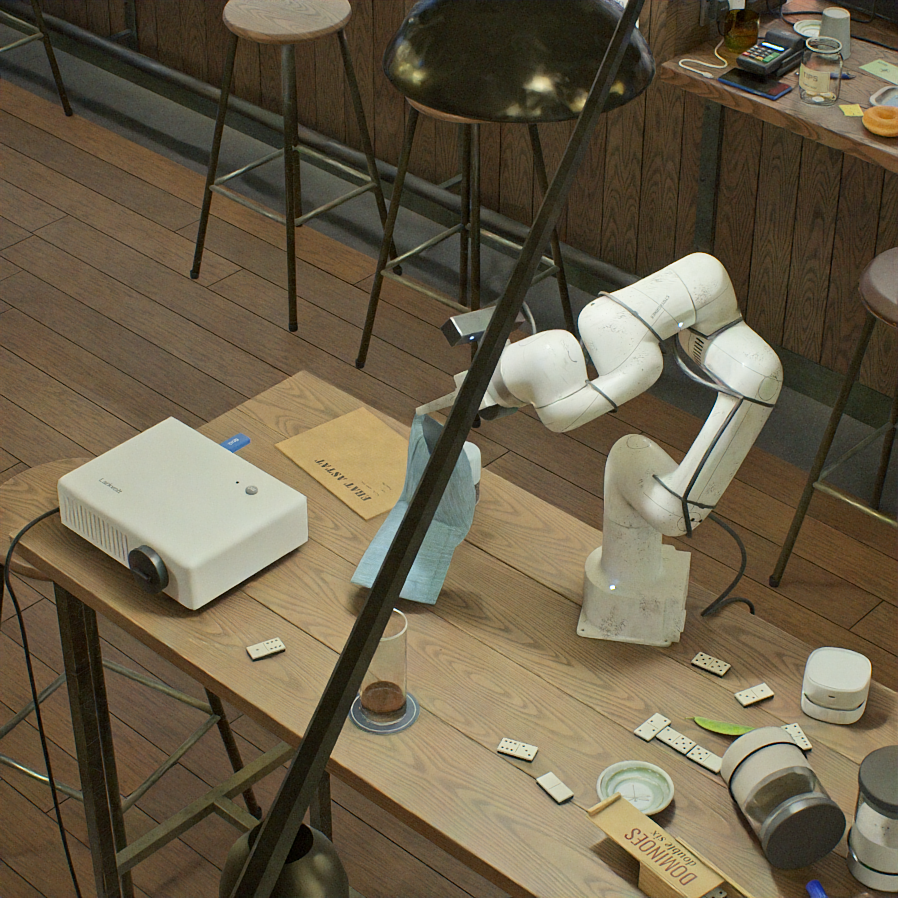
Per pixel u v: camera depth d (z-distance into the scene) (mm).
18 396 5172
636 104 5191
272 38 5097
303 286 5605
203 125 6375
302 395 3380
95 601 2973
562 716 2770
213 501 2983
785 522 4779
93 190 6040
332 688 692
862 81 4676
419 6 2364
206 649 2873
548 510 3136
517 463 4958
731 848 2573
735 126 5001
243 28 5122
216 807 3609
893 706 2786
